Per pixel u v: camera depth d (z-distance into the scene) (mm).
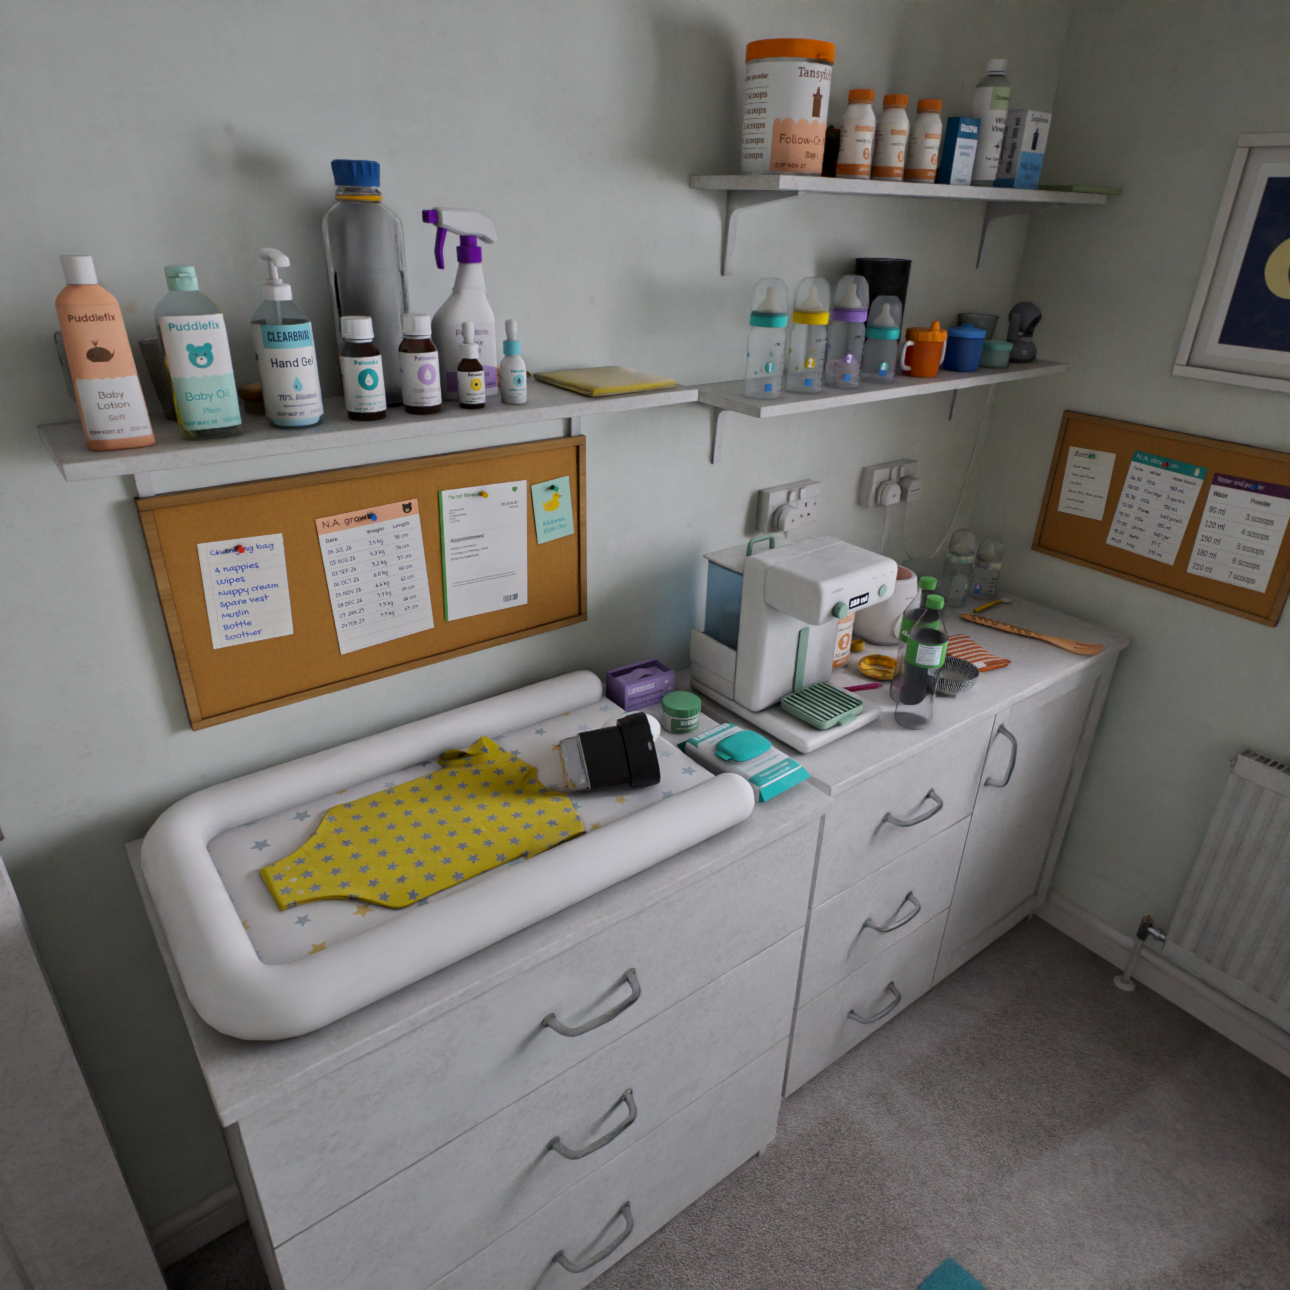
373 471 1223
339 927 1036
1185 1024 2062
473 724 1385
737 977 1385
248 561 1169
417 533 1302
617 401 1208
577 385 1223
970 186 1478
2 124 876
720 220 1437
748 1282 1542
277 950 1002
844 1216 1647
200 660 1180
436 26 1078
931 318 1851
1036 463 2058
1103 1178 1726
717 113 1359
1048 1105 1865
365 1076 971
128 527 1080
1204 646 1865
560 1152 1229
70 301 831
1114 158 1763
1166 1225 1649
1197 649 1878
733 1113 1556
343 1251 1059
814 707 1544
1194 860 2001
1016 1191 1698
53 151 907
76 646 1094
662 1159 1460
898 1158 1751
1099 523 1962
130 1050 1352
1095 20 1727
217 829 1175
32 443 989
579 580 1523
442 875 1114
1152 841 2070
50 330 961
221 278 1040
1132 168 1742
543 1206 1296
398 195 1124
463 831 1192
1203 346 1715
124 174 949
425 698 1438
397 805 1239
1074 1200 1686
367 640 1319
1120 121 1737
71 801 1160
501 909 1027
